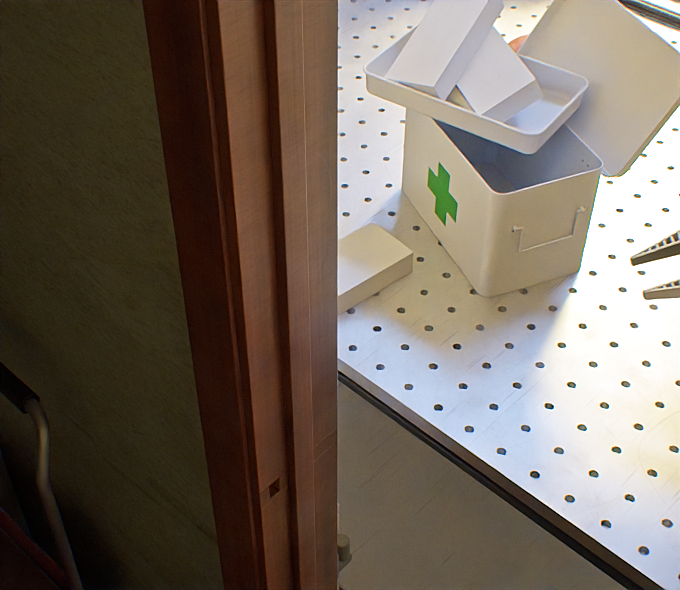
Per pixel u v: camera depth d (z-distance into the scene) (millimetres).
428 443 1366
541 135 1396
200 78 747
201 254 884
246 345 926
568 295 1479
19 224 1169
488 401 1340
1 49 970
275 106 783
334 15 795
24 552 1474
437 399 1343
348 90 1867
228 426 1030
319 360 1037
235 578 1247
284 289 913
